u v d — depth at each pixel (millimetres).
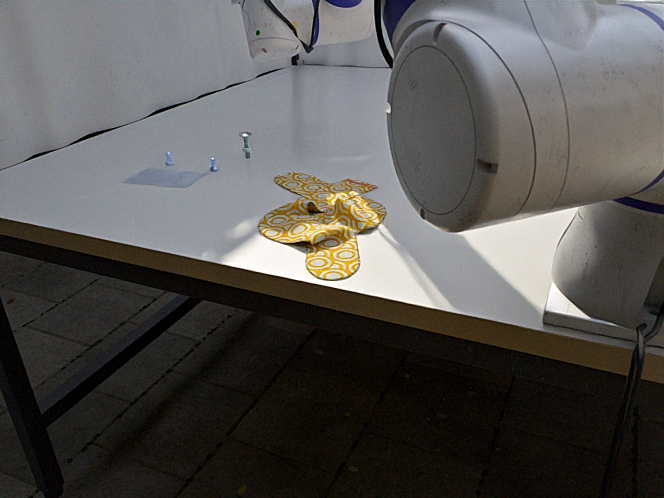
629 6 453
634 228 532
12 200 956
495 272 684
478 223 424
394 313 648
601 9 438
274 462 1360
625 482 1272
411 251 740
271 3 1042
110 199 943
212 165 1042
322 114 1379
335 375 1630
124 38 1323
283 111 1420
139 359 1732
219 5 1633
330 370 1651
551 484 1275
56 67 1187
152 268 793
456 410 1489
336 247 753
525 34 398
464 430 1427
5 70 1092
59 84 1198
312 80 1748
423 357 1686
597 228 565
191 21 1541
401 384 1586
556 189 418
